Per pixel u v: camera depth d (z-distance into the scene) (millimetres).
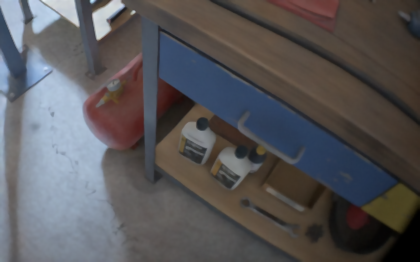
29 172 1162
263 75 371
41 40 1706
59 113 1369
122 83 1079
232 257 867
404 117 273
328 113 315
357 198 365
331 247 645
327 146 377
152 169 1019
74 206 1060
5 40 1342
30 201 1069
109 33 1418
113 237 967
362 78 322
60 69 1552
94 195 1093
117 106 1064
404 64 336
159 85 1144
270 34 399
